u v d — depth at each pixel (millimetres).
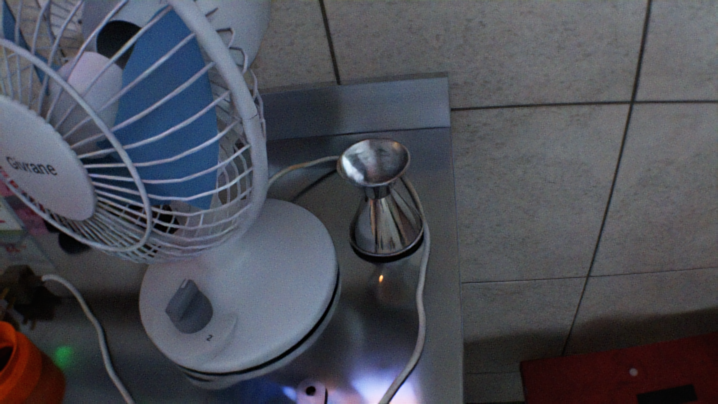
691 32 407
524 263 674
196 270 364
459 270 378
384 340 344
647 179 544
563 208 592
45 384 351
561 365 656
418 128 507
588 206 586
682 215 580
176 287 368
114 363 359
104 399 337
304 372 335
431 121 499
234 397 328
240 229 263
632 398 598
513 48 449
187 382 340
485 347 849
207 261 352
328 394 320
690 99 460
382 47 462
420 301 356
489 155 545
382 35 453
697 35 408
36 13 449
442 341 336
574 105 487
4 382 329
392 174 381
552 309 750
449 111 488
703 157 511
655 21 406
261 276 361
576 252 649
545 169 551
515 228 625
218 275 357
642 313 745
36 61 162
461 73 475
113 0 240
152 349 365
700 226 591
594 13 412
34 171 210
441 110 488
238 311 347
